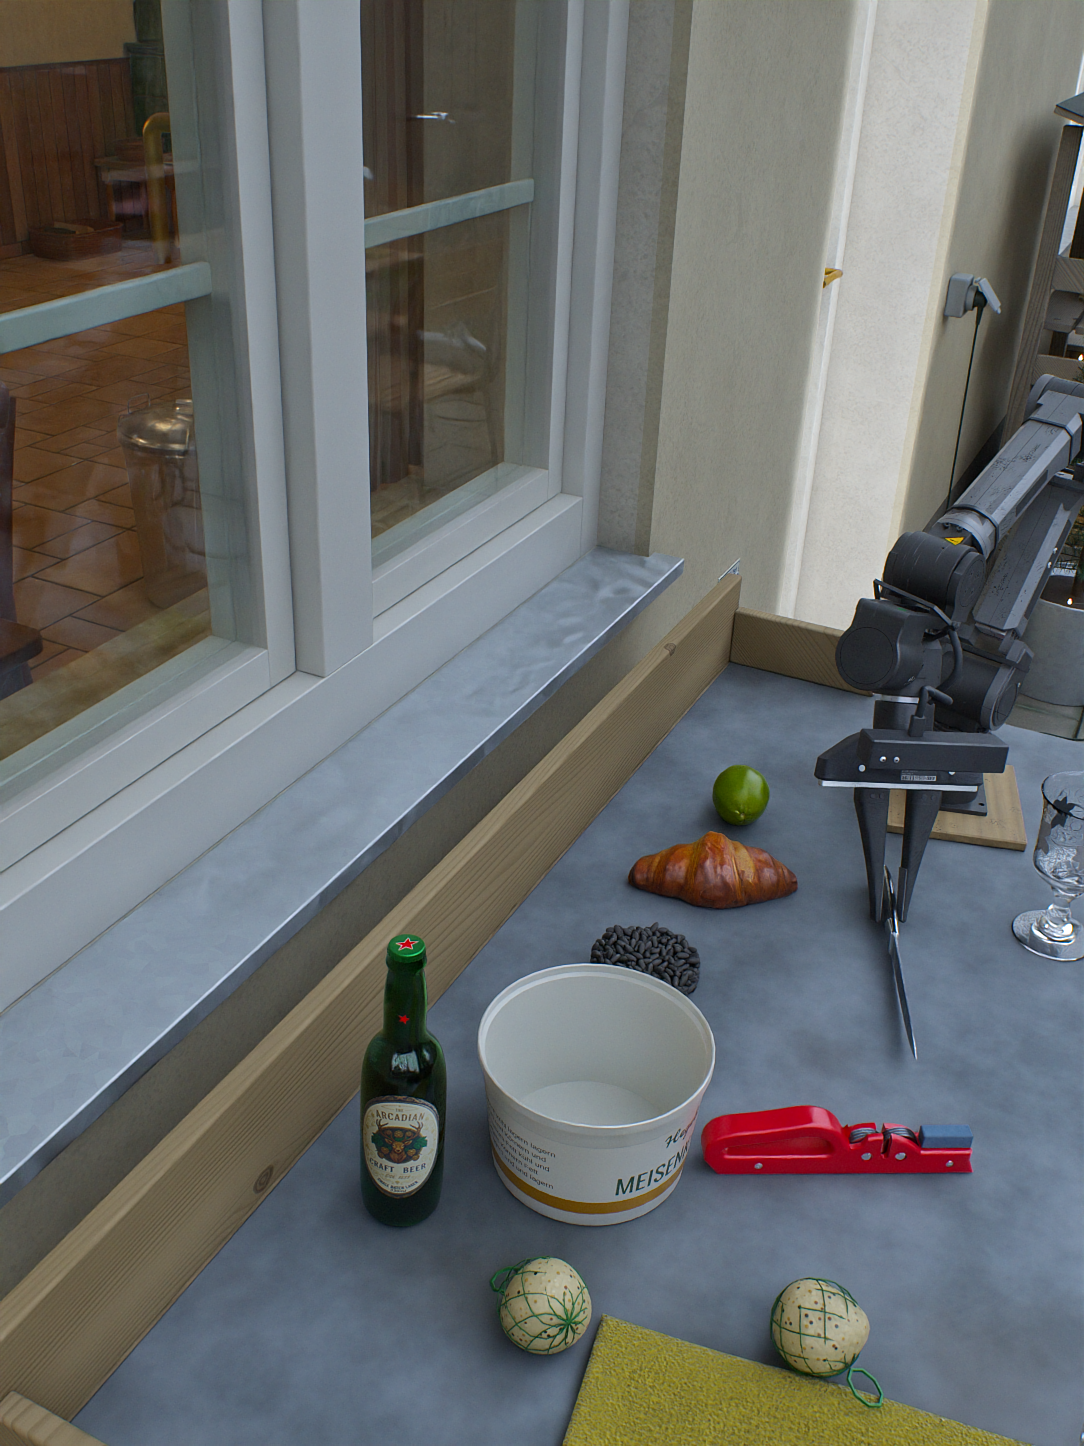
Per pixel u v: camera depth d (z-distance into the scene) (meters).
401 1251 0.923
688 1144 0.961
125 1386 0.827
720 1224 0.952
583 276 1.526
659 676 1.468
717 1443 0.800
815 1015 1.144
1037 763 1.517
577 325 1.555
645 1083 1.045
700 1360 0.846
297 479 1.141
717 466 1.856
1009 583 1.356
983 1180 0.994
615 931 1.190
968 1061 1.102
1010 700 1.358
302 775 1.233
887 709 1.217
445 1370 0.846
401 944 0.853
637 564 1.678
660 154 1.479
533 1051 1.036
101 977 0.986
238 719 1.155
